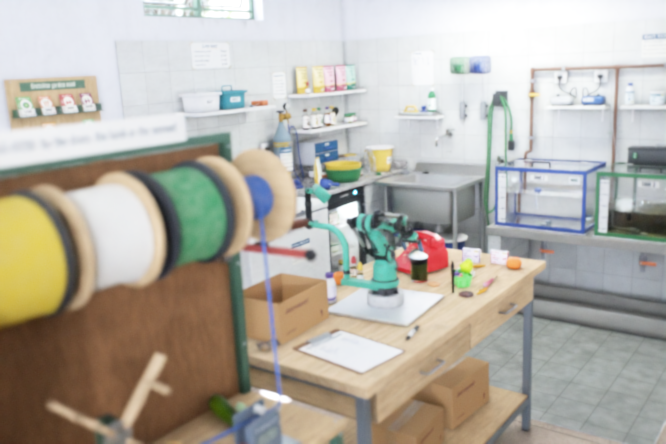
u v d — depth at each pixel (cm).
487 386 324.8
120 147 161.6
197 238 150.8
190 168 159.5
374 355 224.3
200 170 158.9
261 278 443.3
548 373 395.7
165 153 176.2
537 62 503.2
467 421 309.4
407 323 248.1
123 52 418.9
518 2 503.6
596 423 340.0
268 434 169.4
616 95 471.4
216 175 156.4
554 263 527.6
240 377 206.0
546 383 383.8
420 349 228.4
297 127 559.3
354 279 272.7
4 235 116.9
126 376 173.1
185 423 191.1
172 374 185.4
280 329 235.7
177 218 143.2
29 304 121.5
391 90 580.3
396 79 575.3
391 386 219.2
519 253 520.7
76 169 156.1
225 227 157.0
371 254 265.1
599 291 511.6
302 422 188.9
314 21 565.8
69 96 390.5
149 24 434.0
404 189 533.6
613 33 468.8
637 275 493.0
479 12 522.5
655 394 366.0
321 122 558.5
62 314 156.8
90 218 131.0
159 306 179.5
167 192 146.3
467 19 529.3
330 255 515.3
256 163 178.5
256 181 174.9
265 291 261.9
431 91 549.6
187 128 465.7
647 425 336.1
